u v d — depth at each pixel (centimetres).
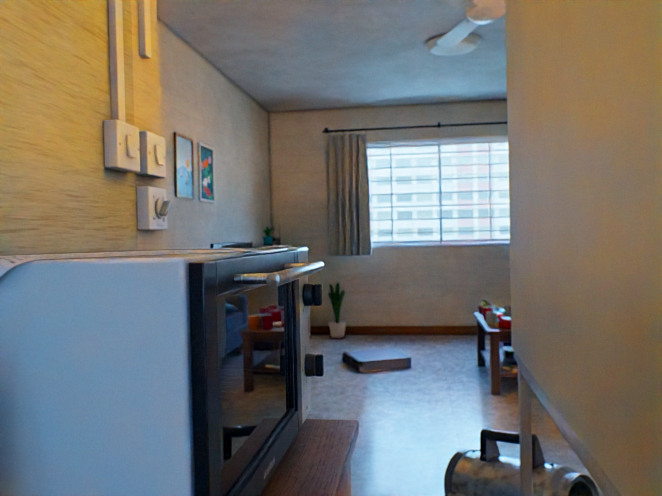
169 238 405.9
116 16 109.2
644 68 64.3
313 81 559.8
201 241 466.3
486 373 476.7
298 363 77.2
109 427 44.5
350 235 671.8
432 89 601.0
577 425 96.9
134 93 119.0
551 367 116.8
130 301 44.1
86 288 44.5
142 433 44.1
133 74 118.7
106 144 106.6
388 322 673.9
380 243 684.0
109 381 44.4
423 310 668.0
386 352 526.6
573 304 98.0
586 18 86.7
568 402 102.9
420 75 547.4
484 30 430.3
